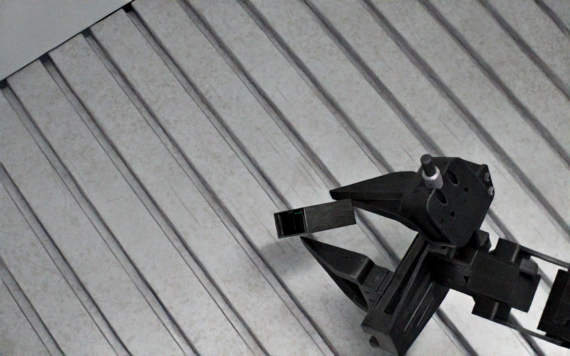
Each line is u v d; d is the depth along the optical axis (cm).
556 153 105.7
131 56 108.4
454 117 105.8
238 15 110.2
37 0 101.2
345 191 90.1
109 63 109.4
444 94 108.2
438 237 76.9
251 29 109.6
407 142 104.8
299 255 100.4
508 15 110.4
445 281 83.9
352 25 109.8
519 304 80.1
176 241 102.2
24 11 101.3
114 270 99.8
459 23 109.9
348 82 107.3
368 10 111.9
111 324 97.8
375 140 104.9
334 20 110.0
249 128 105.3
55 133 105.1
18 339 97.2
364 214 102.0
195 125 105.4
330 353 98.1
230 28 109.6
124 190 102.8
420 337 97.4
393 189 86.9
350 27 109.7
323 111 106.0
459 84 107.2
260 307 98.5
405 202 75.9
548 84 107.3
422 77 107.5
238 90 106.9
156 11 110.4
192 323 97.9
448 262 81.0
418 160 104.1
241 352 96.9
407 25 109.8
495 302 79.2
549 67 108.1
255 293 99.0
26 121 107.0
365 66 108.4
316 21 110.1
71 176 103.7
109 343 97.2
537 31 109.7
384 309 82.1
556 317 78.1
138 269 99.9
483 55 108.5
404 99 106.6
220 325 97.8
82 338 97.3
